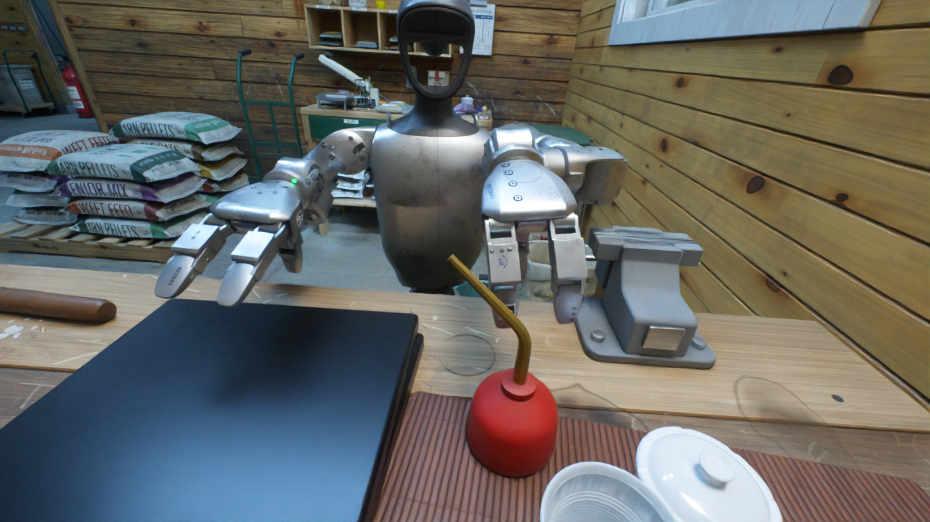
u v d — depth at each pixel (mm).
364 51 2313
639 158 1368
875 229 549
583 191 488
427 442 355
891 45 544
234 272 339
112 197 2132
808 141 672
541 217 316
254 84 2673
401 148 571
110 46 2589
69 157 2029
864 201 567
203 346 399
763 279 751
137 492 268
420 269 672
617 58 1666
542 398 332
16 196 2285
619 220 1515
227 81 2673
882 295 536
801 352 510
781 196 721
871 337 544
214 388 351
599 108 1872
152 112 2797
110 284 555
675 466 261
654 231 536
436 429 368
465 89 2634
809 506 323
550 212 315
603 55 1866
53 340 449
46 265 2155
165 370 368
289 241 462
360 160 584
